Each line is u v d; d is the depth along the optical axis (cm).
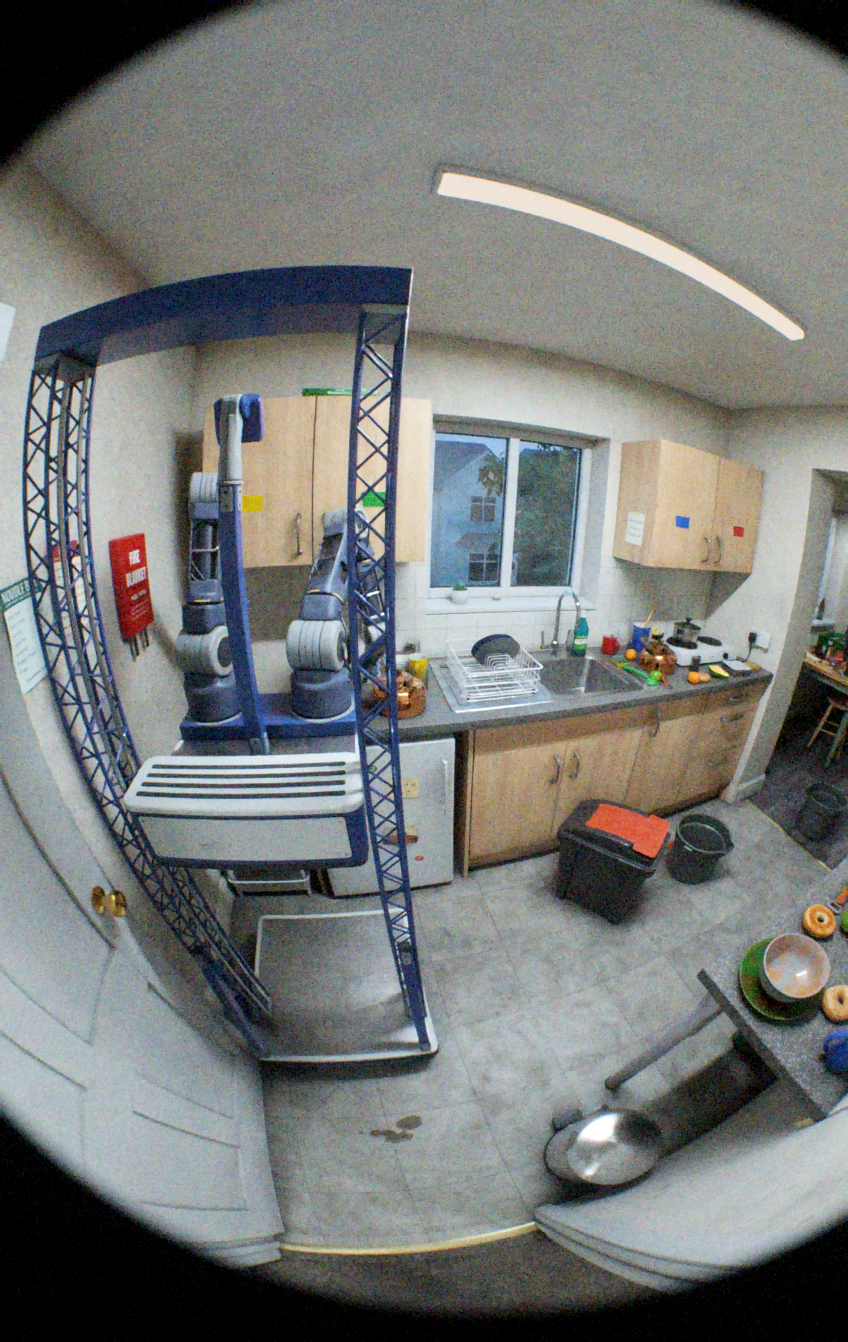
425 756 143.2
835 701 267.3
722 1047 84.5
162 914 57.3
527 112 30.1
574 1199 35.7
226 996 64.8
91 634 46.7
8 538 40.5
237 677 70.4
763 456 189.4
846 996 36.7
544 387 171.6
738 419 200.7
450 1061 90.5
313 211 57.6
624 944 139.7
